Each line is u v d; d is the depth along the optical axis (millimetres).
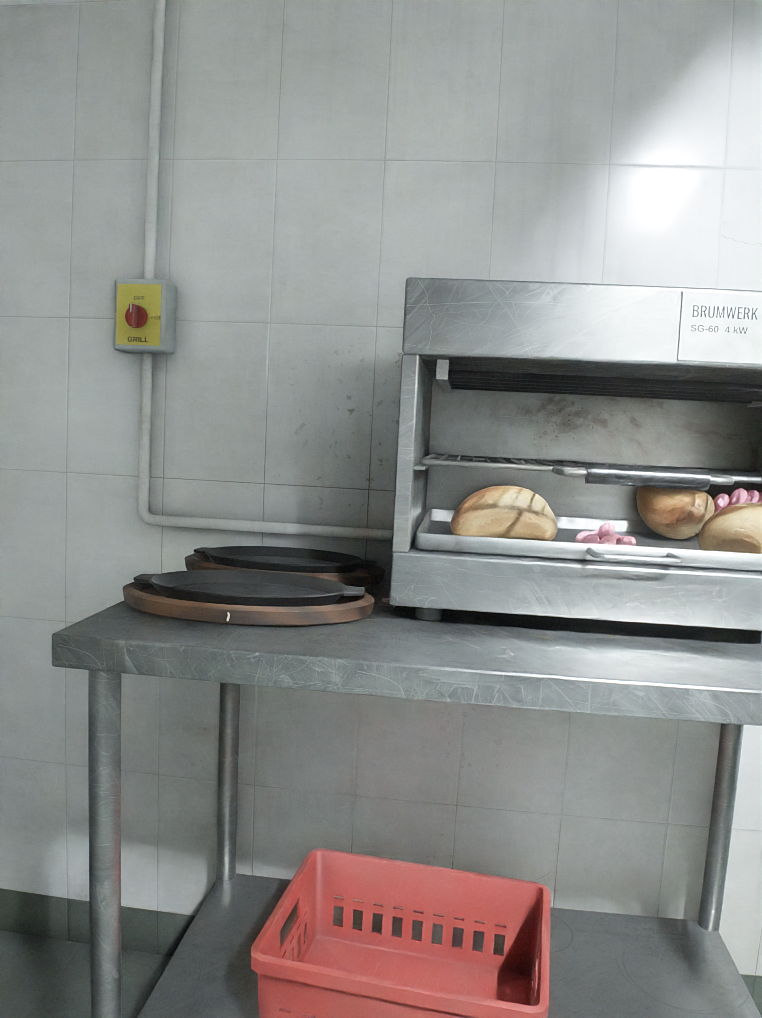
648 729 1423
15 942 1579
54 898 1592
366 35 1366
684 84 1315
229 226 1424
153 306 1389
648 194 1338
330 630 950
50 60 1433
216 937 1286
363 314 1412
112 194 1443
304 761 1502
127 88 1422
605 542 1019
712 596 945
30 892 1597
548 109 1344
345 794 1499
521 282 937
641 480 890
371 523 1445
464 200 1374
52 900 1593
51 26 1427
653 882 1448
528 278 1374
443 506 1350
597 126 1337
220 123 1409
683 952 1298
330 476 1446
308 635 921
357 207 1396
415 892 1256
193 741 1524
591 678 807
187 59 1405
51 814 1574
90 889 927
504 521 1071
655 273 1349
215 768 1524
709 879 1357
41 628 1538
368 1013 991
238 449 1460
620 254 1353
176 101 1414
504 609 975
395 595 989
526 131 1351
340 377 1427
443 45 1353
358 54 1371
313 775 1502
